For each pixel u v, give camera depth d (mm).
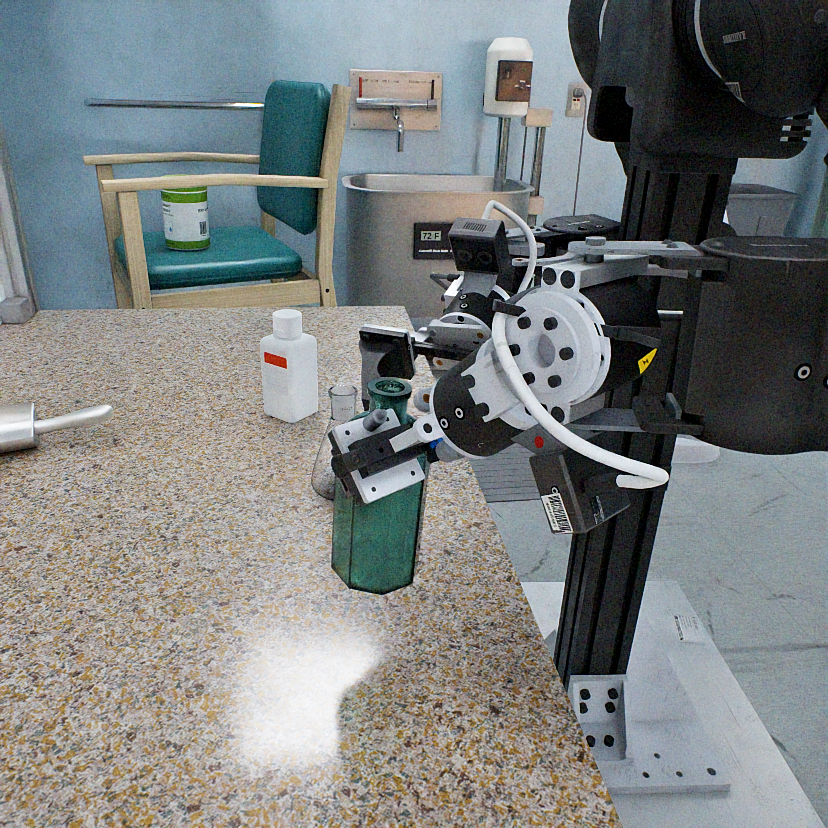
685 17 448
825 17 339
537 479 364
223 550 673
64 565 647
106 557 659
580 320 305
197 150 2639
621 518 672
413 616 599
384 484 399
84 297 2823
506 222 2389
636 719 790
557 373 319
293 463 826
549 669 550
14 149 2569
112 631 573
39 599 605
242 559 662
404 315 1340
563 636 783
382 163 2734
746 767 753
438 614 602
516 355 334
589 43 634
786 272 291
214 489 770
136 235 1754
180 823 430
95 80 2504
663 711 787
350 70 2572
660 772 733
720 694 841
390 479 402
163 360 1102
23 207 2655
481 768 470
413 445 406
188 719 498
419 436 392
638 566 698
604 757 738
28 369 1054
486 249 579
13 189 1203
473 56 2609
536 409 317
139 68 2504
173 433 884
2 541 676
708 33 414
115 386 1008
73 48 2455
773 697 1448
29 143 2566
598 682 751
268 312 1333
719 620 1651
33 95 2502
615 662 762
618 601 715
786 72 362
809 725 1387
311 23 2505
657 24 467
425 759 475
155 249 2004
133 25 2446
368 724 499
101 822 429
